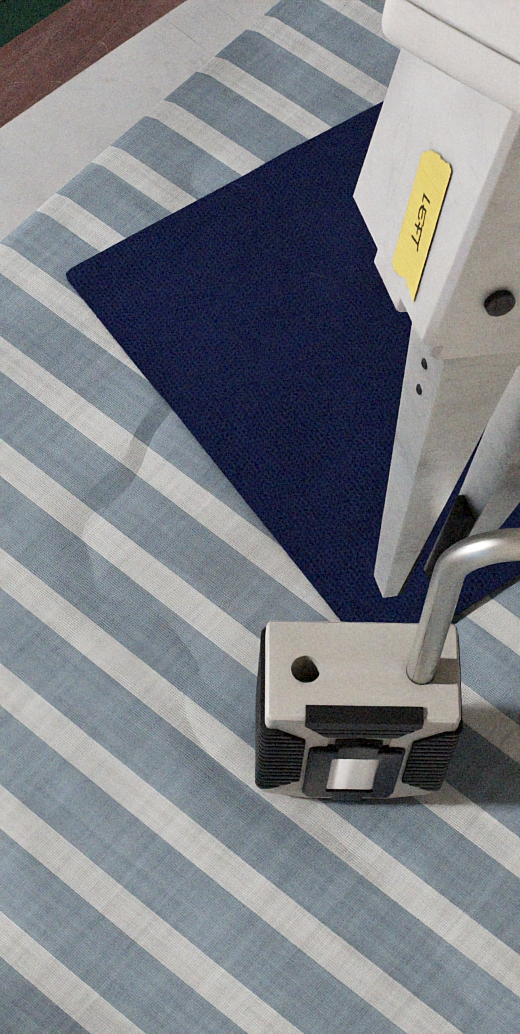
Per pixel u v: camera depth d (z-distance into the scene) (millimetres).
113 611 585
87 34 1830
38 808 554
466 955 539
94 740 565
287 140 675
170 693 573
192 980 532
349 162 670
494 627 588
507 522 603
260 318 636
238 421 616
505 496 440
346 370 627
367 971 535
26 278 642
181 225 654
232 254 649
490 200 320
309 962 536
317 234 654
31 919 538
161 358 628
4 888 542
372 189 362
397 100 345
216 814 556
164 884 545
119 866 547
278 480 607
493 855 553
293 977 534
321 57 695
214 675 577
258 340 632
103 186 662
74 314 636
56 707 570
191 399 620
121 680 575
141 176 665
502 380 393
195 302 639
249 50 695
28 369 625
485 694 577
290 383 624
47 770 560
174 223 654
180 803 557
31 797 556
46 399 620
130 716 569
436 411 396
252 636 583
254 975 533
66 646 579
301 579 593
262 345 631
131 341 630
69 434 614
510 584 595
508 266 337
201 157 670
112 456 611
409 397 408
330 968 535
